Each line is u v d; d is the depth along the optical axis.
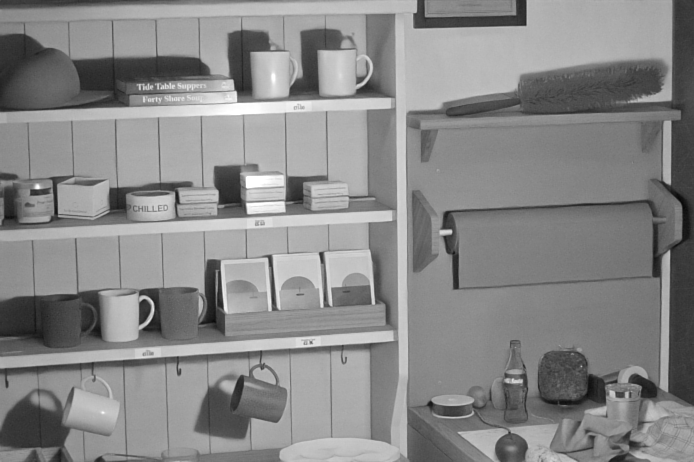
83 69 3.827
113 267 3.903
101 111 3.635
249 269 3.893
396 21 3.760
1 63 3.781
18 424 3.898
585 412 4.005
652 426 3.743
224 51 3.899
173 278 3.940
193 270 3.949
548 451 3.566
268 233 3.980
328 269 3.935
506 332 4.150
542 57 4.105
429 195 4.057
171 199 3.729
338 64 3.789
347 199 3.841
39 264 3.861
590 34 4.127
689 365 4.260
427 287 4.086
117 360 3.934
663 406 4.026
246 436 4.033
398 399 3.909
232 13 3.645
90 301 3.900
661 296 4.264
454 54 4.051
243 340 3.781
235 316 3.823
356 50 3.815
